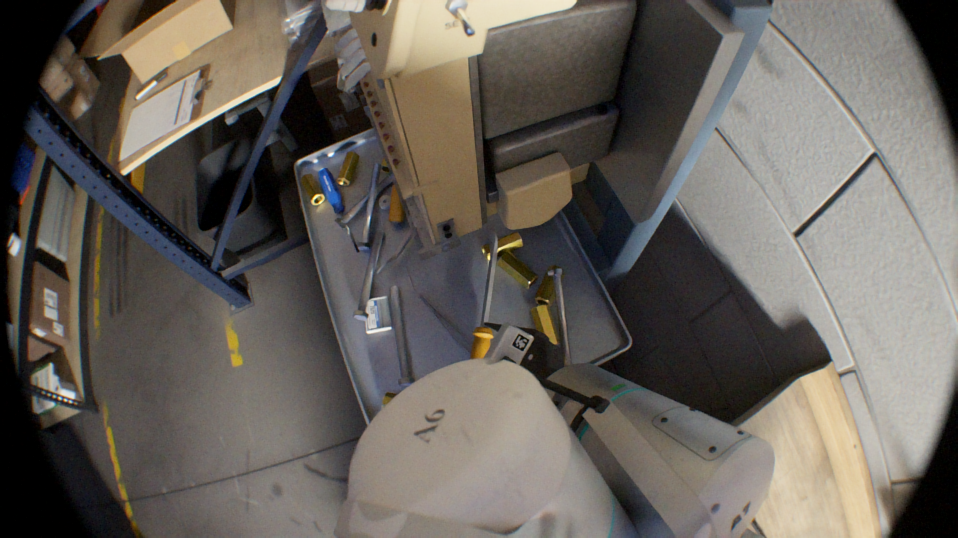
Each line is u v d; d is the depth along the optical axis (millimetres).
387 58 201
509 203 397
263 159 1824
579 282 606
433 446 163
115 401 1374
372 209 638
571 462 167
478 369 195
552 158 395
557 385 303
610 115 383
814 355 496
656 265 914
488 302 571
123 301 1567
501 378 181
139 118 900
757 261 578
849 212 368
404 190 343
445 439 163
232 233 1331
